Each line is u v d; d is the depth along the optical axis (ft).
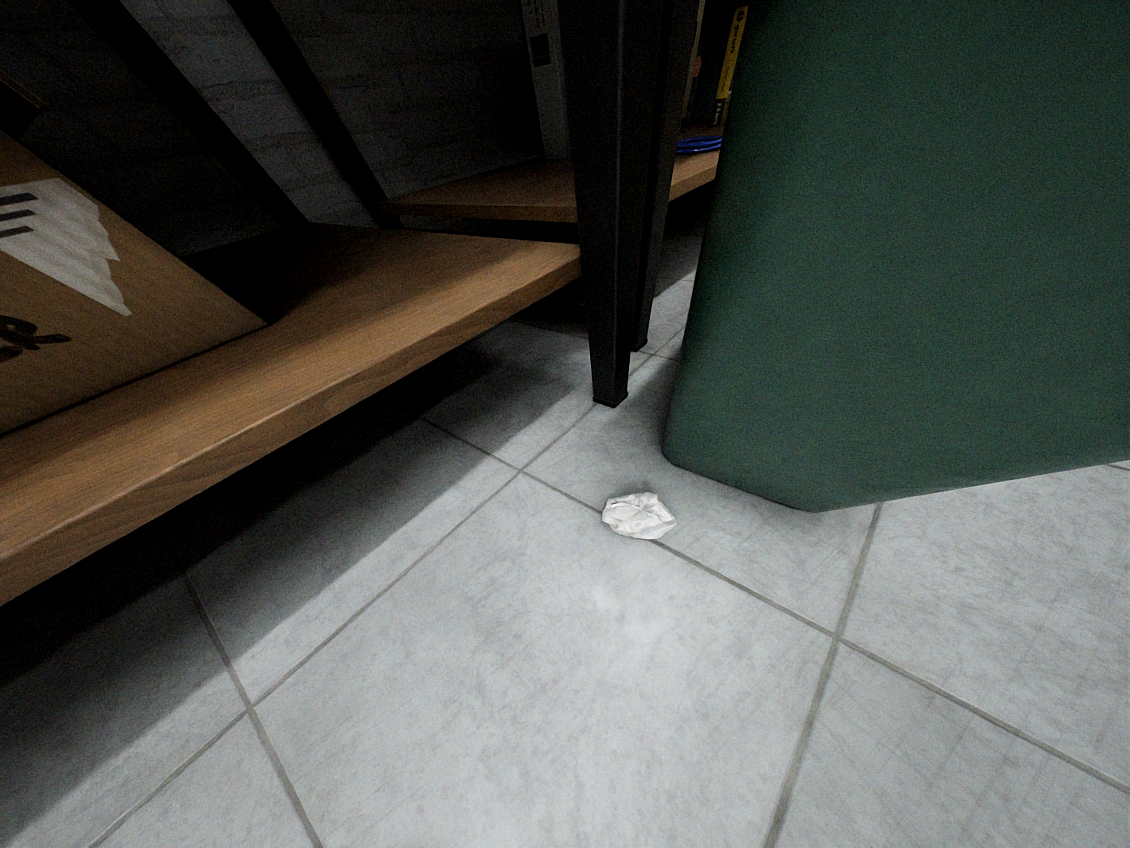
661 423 1.094
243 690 0.696
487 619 0.736
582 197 0.546
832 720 0.559
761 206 0.273
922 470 0.468
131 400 0.466
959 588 0.670
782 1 0.187
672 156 0.781
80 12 0.836
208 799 0.584
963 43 0.166
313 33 1.223
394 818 0.541
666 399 1.174
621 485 0.942
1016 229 0.215
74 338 0.438
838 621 0.655
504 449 1.098
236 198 1.315
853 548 0.748
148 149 1.105
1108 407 0.283
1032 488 0.794
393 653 0.711
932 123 0.193
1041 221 0.207
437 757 0.587
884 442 0.453
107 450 0.387
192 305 0.507
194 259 1.091
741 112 0.243
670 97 0.660
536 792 0.542
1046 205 0.200
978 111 0.182
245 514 1.036
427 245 0.859
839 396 0.416
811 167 0.235
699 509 0.861
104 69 0.974
